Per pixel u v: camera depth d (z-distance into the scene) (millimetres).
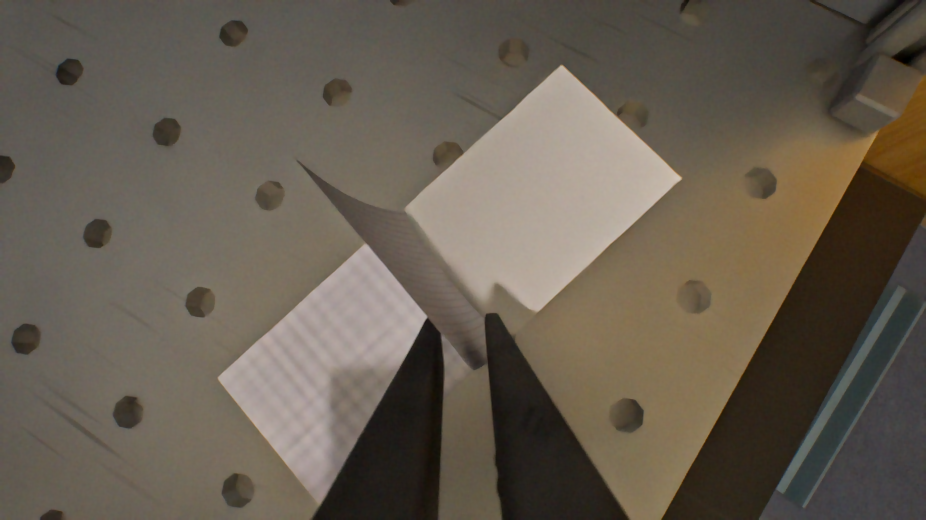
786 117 225
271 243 235
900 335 1015
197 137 245
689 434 212
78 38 256
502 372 125
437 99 238
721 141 226
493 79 238
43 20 259
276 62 247
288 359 225
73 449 230
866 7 220
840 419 1003
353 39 245
